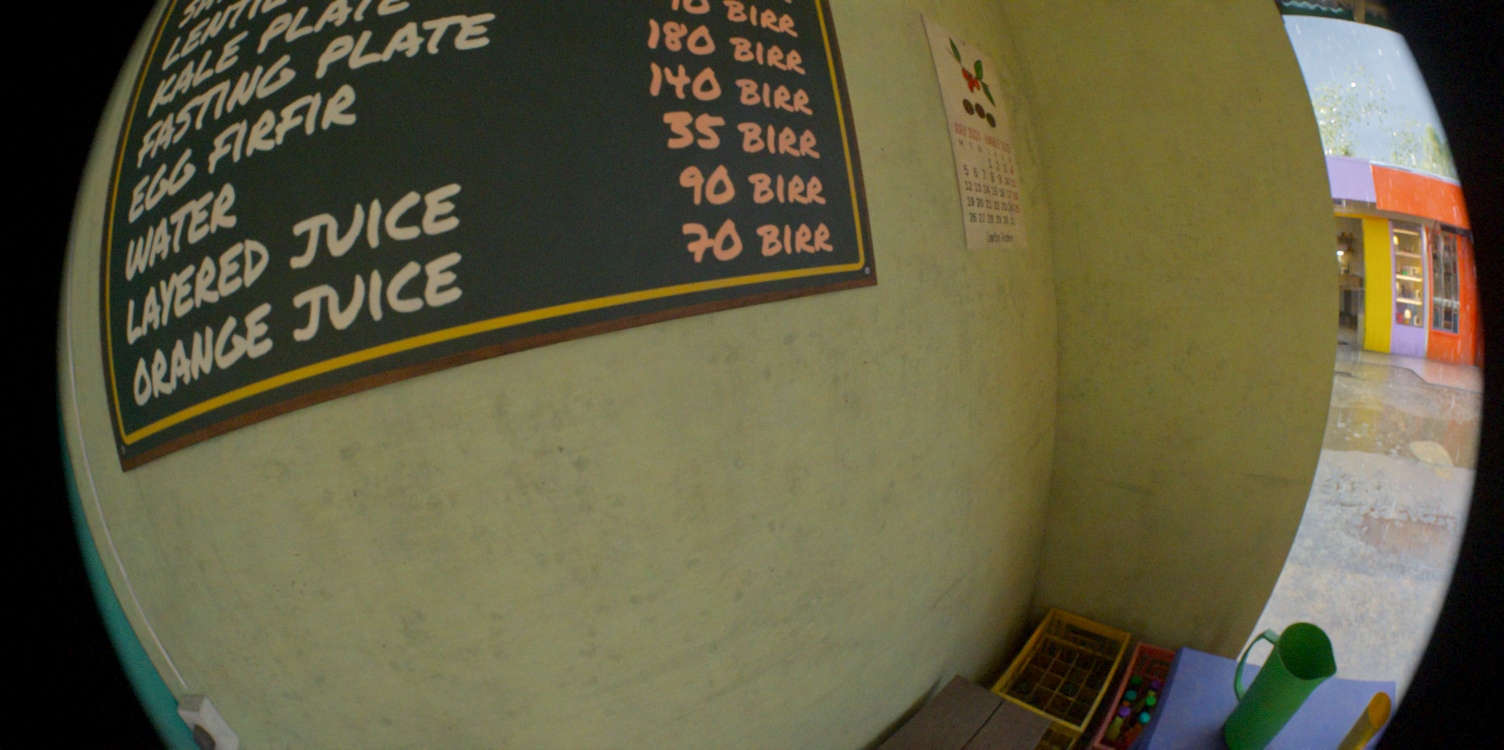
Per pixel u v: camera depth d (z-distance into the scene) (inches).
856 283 20.27
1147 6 20.17
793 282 18.07
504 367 12.43
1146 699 25.08
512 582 12.70
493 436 12.32
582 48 11.88
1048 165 35.71
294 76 5.77
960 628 33.50
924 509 26.65
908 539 25.97
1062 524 42.27
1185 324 27.93
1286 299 18.44
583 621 14.29
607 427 14.65
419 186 9.65
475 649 11.67
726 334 17.17
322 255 7.98
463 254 10.81
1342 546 24.25
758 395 18.29
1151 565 32.58
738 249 16.41
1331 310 14.19
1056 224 36.95
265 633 6.05
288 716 5.52
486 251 11.22
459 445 11.65
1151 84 23.80
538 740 12.82
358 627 8.92
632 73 13.10
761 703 20.04
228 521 5.83
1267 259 19.46
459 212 10.55
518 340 12.12
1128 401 34.20
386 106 8.39
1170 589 30.30
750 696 19.52
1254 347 22.07
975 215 27.72
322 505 8.60
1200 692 11.98
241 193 5.52
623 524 15.18
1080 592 40.46
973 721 26.53
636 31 12.87
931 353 25.41
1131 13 21.92
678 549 16.59
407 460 10.58
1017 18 31.80
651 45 13.31
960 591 31.99
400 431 10.43
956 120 26.08
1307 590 24.79
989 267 29.40
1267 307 20.34
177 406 4.25
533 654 13.04
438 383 11.16
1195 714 10.85
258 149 5.61
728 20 14.97
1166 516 31.21
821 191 18.59
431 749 9.76
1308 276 15.94
